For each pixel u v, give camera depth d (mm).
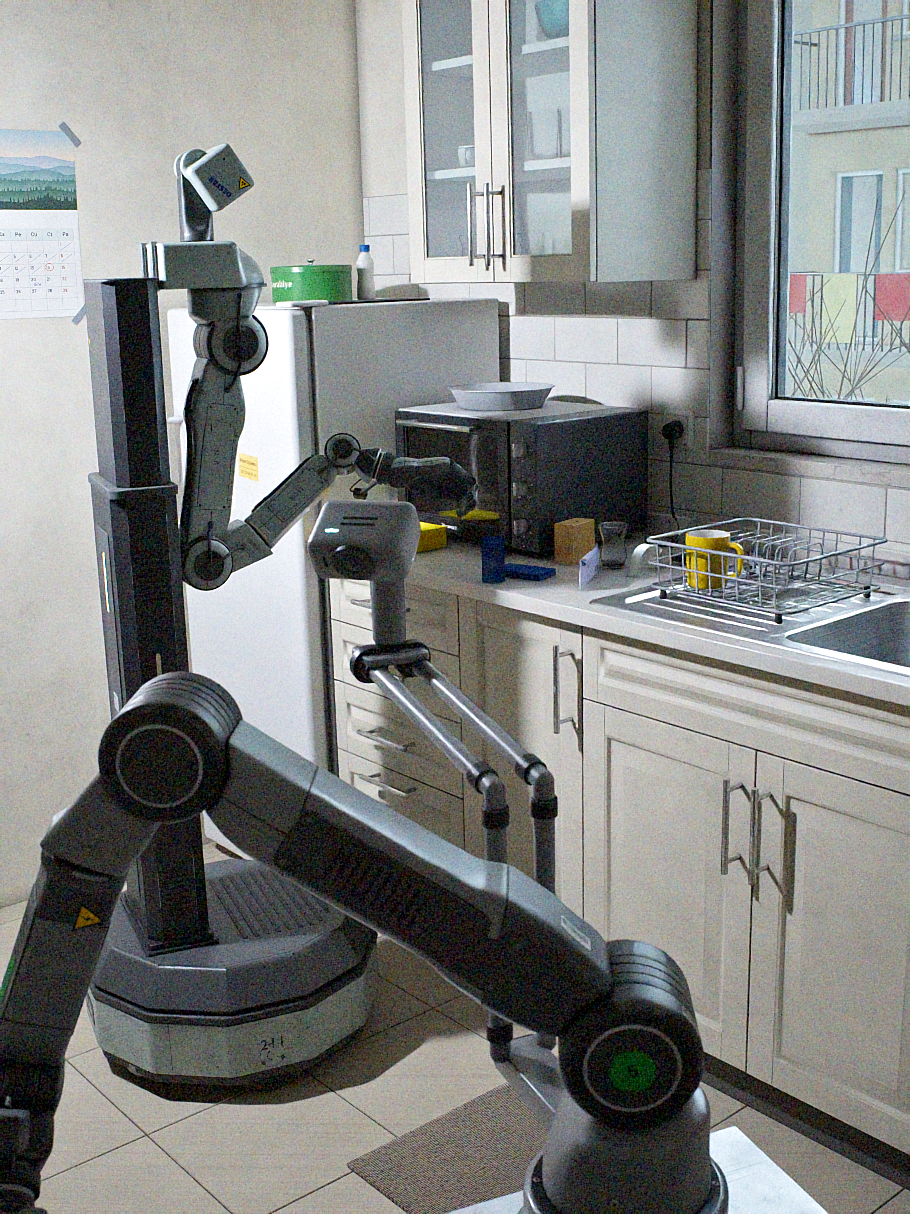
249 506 3248
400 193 3637
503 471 2932
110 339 2386
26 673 3360
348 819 889
